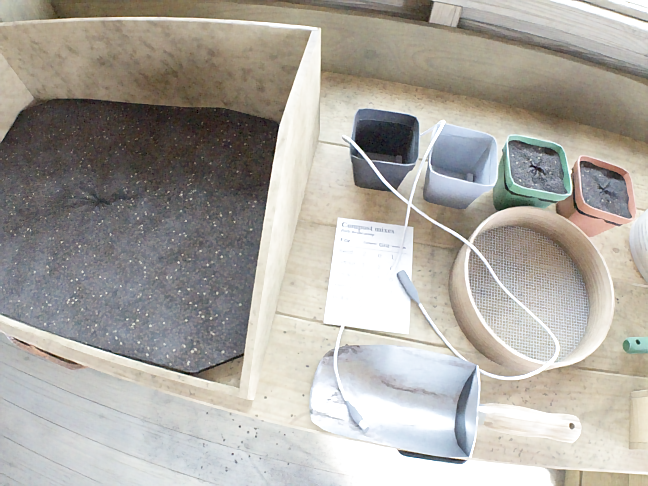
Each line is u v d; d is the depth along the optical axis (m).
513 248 0.489
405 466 1.121
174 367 0.402
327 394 0.416
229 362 0.426
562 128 0.597
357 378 0.425
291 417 0.408
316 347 0.443
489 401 0.412
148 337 0.413
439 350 0.440
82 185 0.512
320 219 0.518
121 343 0.413
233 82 0.508
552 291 0.461
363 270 0.484
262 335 0.400
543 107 0.598
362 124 0.521
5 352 1.260
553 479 1.076
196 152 0.533
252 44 0.443
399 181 0.507
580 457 0.377
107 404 1.197
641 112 0.538
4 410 1.162
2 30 0.462
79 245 0.469
